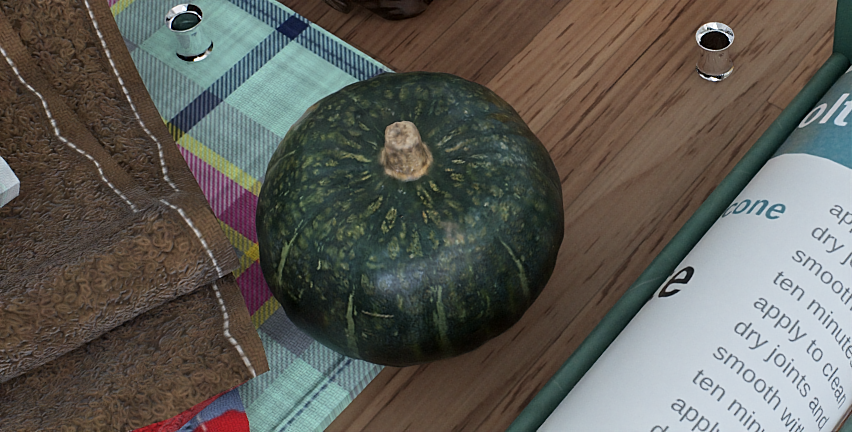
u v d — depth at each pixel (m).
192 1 0.485
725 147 0.453
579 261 0.432
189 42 0.465
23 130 0.414
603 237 0.436
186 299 0.395
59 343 0.372
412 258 0.376
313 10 0.487
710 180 0.447
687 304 0.357
